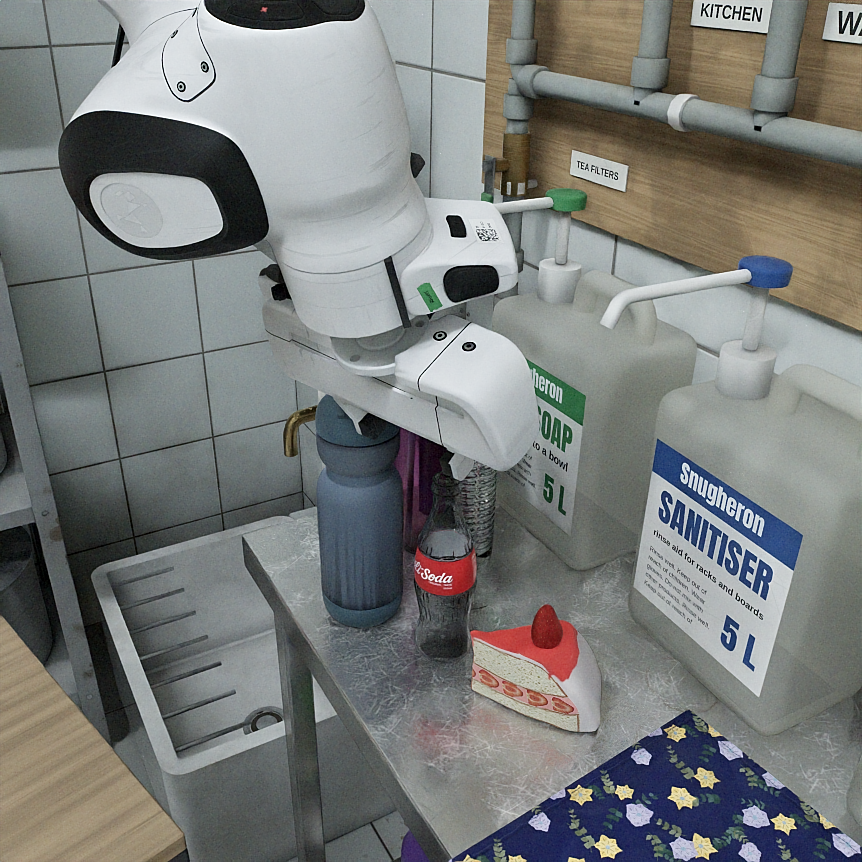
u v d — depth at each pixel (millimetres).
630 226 886
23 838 546
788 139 649
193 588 1761
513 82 928
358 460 694
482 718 693
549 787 636
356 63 387
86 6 1440
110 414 1768
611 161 886
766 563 621
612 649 766
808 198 697
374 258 450
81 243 1599
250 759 1296
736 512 638
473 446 530
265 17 369
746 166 743
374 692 716
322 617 796
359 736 703
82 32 1454
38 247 1565
